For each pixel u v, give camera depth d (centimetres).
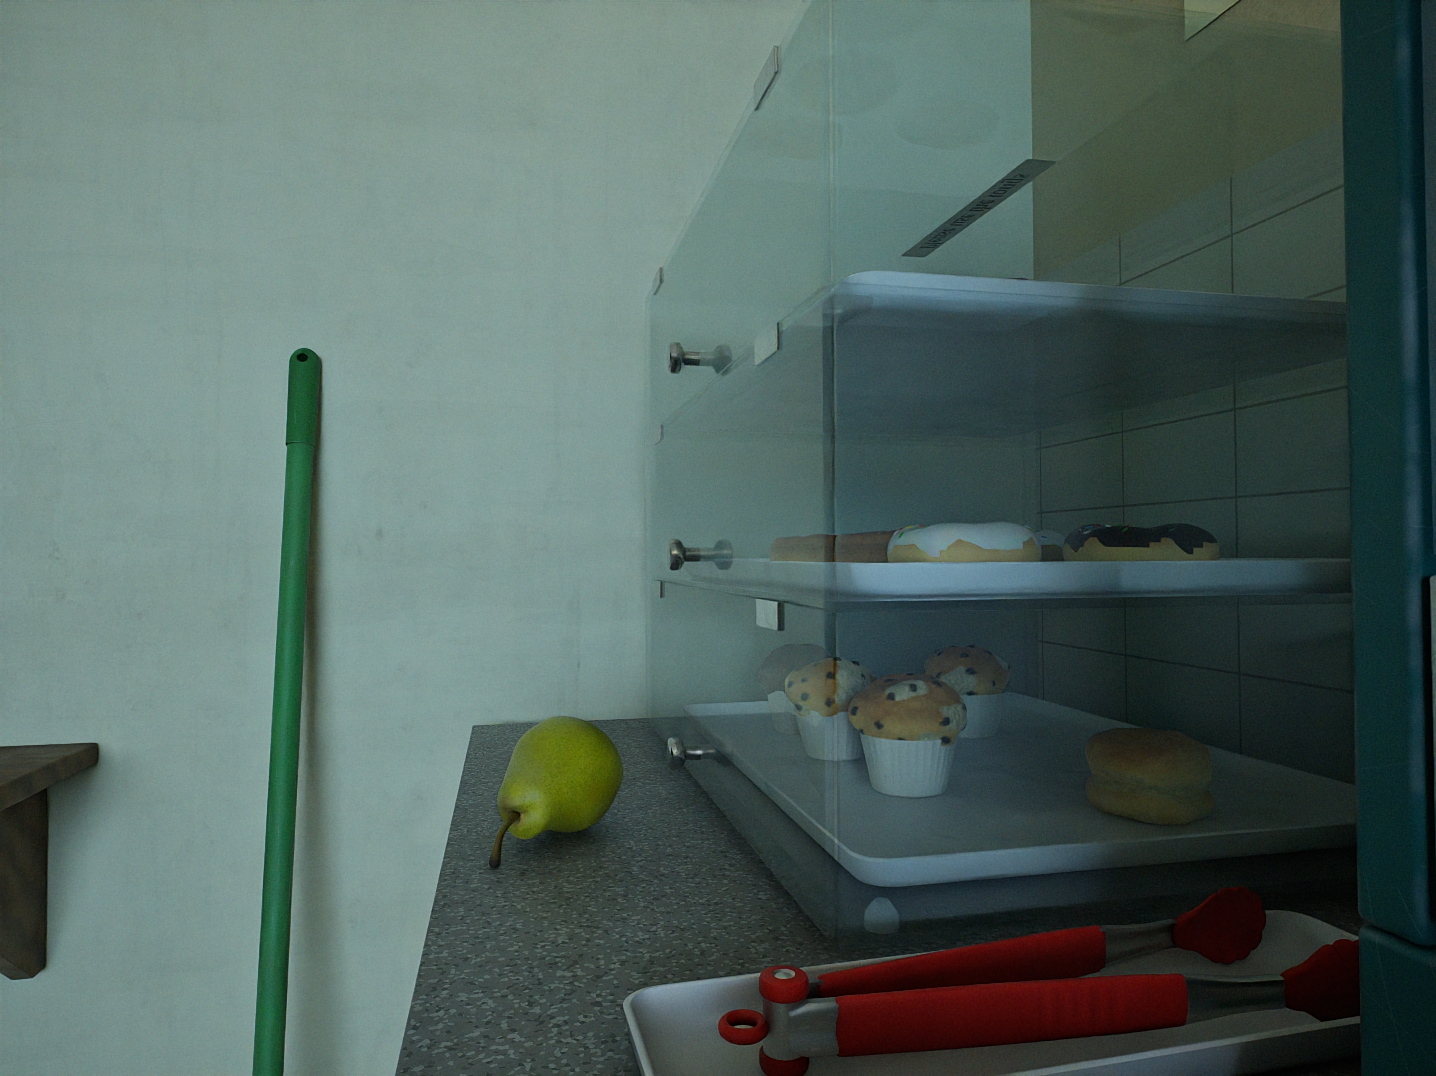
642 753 79.0
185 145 90.5
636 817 59.8
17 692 86.3
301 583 86.2
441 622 94.7
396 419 94.2
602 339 99.0
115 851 87.8
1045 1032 30.2
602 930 41.8
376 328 94.0
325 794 91.9
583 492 98.2
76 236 88.3
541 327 97.6
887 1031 29.5
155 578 89.1
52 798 86.7
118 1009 87.5
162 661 89.0
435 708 94.4
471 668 95.3
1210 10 82.2
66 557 87.5
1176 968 37.1
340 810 92.2
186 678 89.5
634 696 98.9
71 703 87.3
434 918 43.3
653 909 44.3
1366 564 22.2
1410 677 21.1
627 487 99.2
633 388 99.6
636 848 53.5
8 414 86.7
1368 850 22.1
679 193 101.2
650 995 32.7
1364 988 22.2
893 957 35.2
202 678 89.8
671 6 101.5
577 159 98.9
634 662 99.0
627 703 98.7
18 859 81.3
